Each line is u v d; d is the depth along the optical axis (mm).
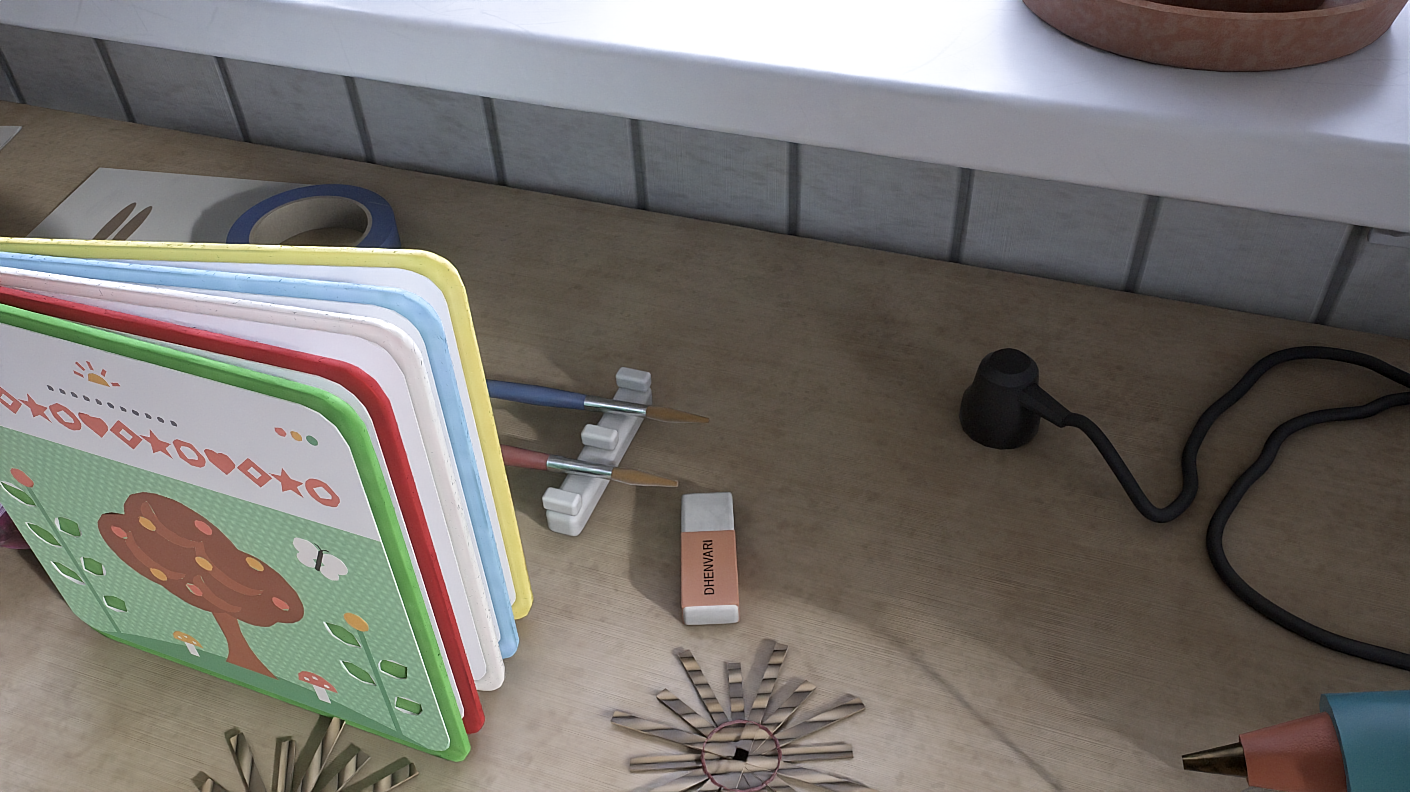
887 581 478
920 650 453
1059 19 411
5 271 349
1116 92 385
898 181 640
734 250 651
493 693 445
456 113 712
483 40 439
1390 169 358
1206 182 380
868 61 407
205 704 446
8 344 344
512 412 560
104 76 793
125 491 378
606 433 516
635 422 537
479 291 631
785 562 487
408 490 339
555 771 420
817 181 658
